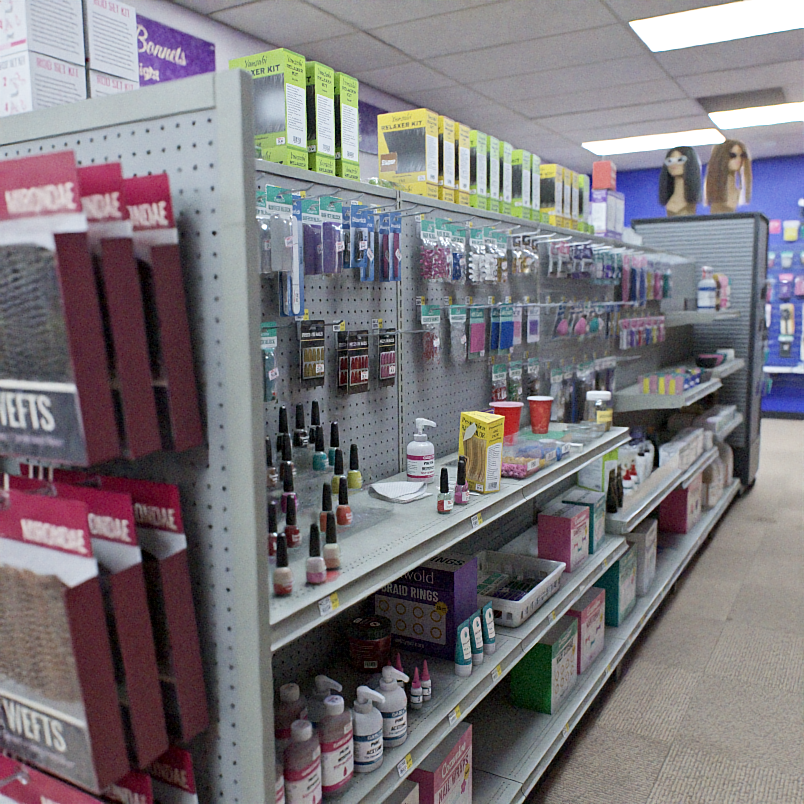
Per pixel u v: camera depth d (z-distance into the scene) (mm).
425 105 5829
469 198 2414
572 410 3052
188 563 1009
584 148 7532
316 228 1515
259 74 1631
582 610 2381
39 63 1137
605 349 3394
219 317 935
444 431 2125
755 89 5473
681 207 5242
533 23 4131
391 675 1386
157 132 952
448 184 2236
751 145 7487
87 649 827
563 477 1991
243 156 889
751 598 3383
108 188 847
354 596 1192
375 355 1806
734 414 4744
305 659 1635
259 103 1640
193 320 957
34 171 815
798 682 2640
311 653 1652
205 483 977
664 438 4302
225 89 888
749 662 2789
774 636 3001
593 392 2498
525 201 2733
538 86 5345
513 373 2446
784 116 6308
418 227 1942
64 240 777
